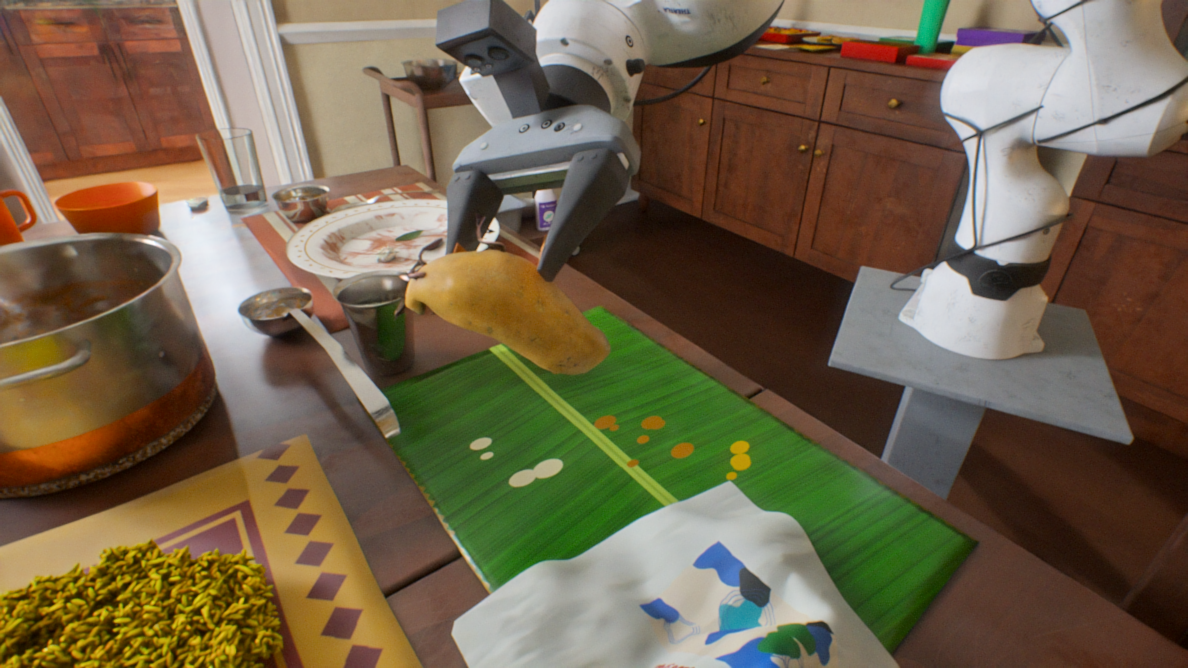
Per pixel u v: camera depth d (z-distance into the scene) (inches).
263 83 79.36
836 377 73.25
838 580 15.04
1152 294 59.80
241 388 21.50
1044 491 57.60
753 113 89.98
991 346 32.00
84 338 15.95
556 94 14.97
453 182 15.71
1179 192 55.92
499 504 16.99
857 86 76.25
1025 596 14.82
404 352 22.11
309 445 18.94
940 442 36.37
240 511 16.62
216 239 32.95
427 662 13.17
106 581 13.48
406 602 14.40
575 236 13.50
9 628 12.37
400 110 91.98
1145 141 24.89
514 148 15.05
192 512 16.56
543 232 98.90
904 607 14.41
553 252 13.11
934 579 15.11
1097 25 23.80
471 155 15.79
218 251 31.59
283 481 17.61
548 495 17.34
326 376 22.21
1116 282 61.85
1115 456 61.99
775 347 78.86
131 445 17.75
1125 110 24.62
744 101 90.64
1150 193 57.59
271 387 21.58
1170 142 24.96
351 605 14.25
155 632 12.54
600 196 13.62
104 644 12.50
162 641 12.24
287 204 33.97
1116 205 60.30
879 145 75.97
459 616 14.11
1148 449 62.99
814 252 88.79
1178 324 58.89
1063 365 31.85
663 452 18.97
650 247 106.50
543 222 98.77
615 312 26.71
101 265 20.97
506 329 12.99
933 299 33.57
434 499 17.10
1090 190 61.00
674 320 84.48
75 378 16.09
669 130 105.86
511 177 15.48
